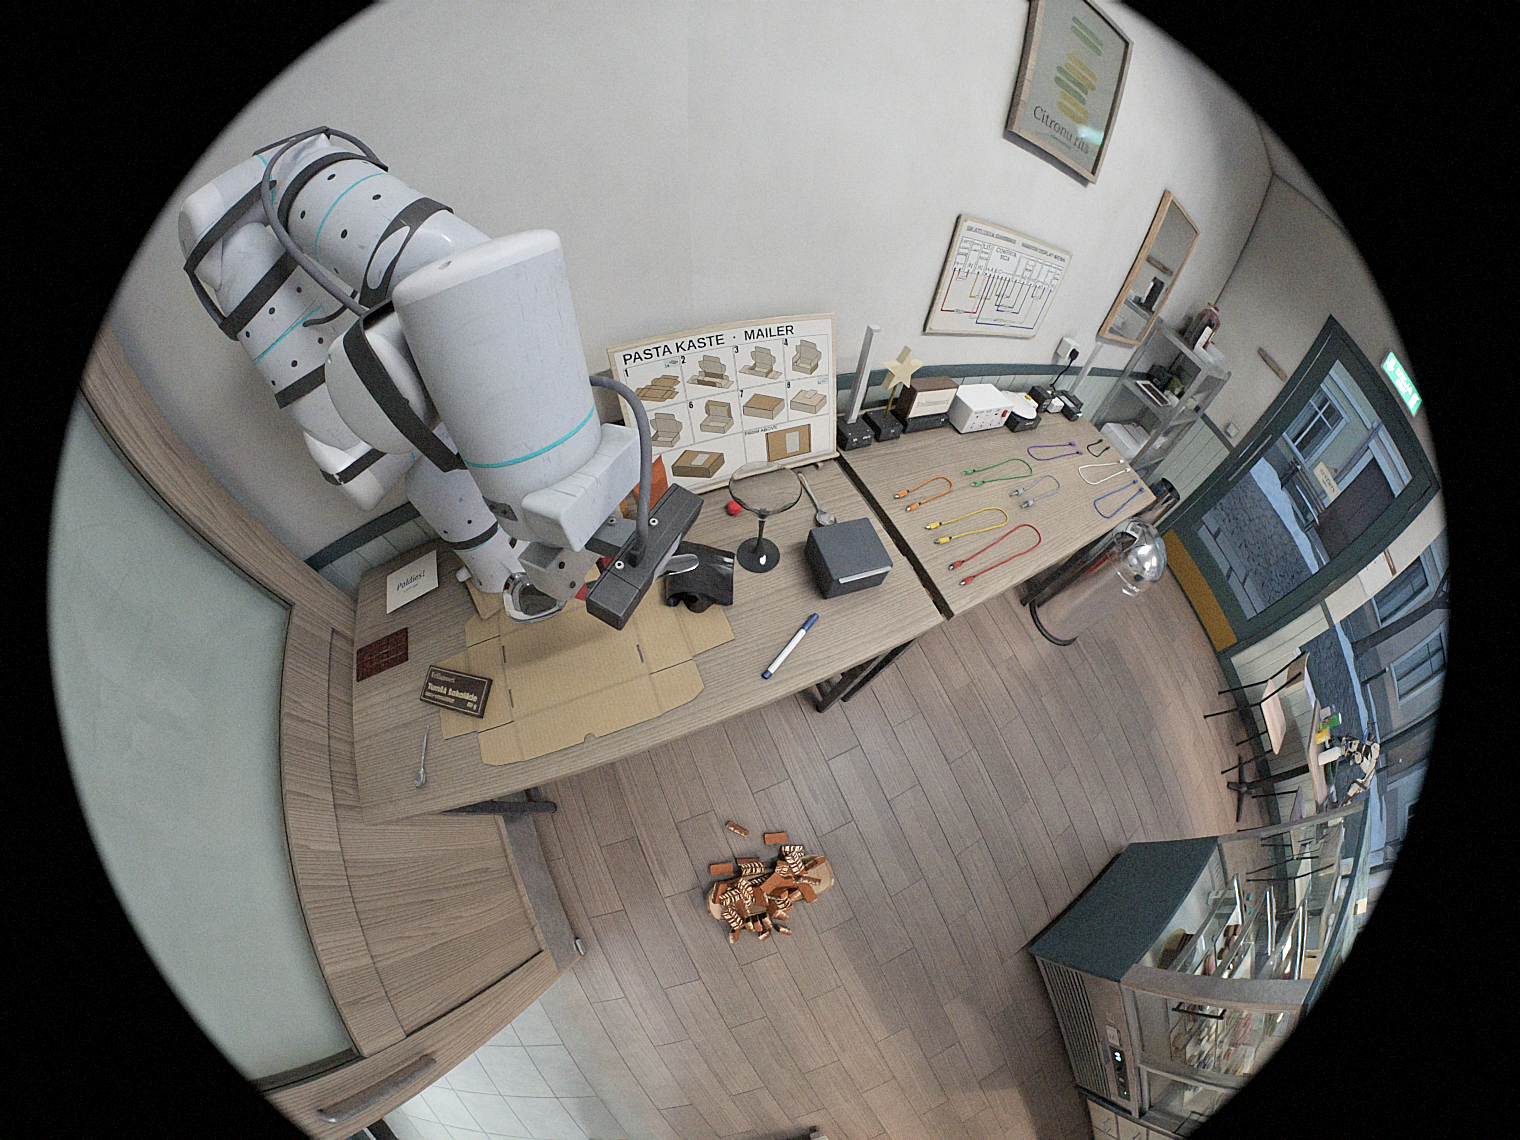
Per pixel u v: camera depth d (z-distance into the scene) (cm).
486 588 66.9
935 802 132.7
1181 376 125.0
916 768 139.3
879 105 31.1
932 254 61.9
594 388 66.6
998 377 105.0
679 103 27.5
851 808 132.3
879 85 27.4
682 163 36.6
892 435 92.0
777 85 27.1
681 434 71.6
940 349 88.4
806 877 113.4
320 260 13.1
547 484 22.4
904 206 50.7
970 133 35.3
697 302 59.6
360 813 50.0
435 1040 27.8
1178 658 161.6
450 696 57.9
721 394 69.4
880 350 83.5
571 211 37.6
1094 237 58.2
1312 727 62.0
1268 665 116.2
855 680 106.8
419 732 55.4
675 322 61.6
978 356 94.6
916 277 66.8
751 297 62.2
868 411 92.3
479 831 89.9
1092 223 53.7
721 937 108.2
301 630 49.7
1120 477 97.9
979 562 76.8
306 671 48.5
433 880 60.8
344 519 57.9
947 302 73.4
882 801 133.4
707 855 123.1
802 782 136.9
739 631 67.9
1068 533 82.9
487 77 13.5
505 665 62.5
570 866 117.1
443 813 67.0
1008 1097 54.7
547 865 116.2
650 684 62.6
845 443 88.3
